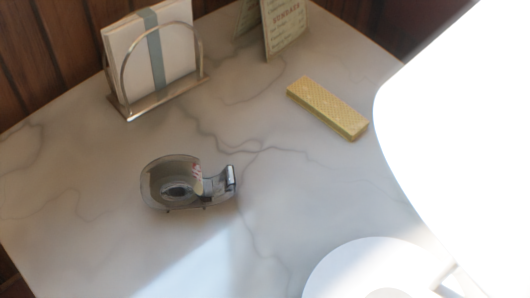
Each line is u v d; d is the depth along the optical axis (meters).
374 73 0.548
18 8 0.461
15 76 0.540
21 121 0.579
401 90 0.180
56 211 0.519
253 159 0.515
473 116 0.138
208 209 0.497
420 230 0.461
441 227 0.156
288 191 0.495
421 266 0.430
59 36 0.531
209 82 0.566
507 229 0.135
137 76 0.523
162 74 0.541
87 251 0.496
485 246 0.143
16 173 0.547
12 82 0.546
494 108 0.129
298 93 0.530
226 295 0.460
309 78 0.537
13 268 0.863
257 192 0.499
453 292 0.416
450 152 0.149
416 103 0.167
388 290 0.425
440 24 0.709
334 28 0.588
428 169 0.159
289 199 0.491
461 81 0.143
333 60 0.563
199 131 0.538
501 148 0.130
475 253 0.147
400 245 0.441
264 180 0.503
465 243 0.149
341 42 0.575
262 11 0.500
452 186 0.150
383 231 0.466
